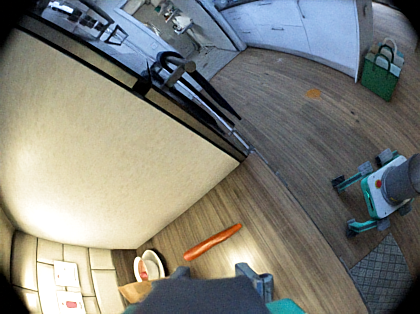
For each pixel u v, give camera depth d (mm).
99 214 226
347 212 641
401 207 234
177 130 186
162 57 313
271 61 1554
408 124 352
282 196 229
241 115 1562
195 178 277
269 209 235
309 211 834
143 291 166
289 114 1192
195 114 186
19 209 91
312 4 458
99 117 122
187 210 356
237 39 1851
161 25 2783
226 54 2351
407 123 361
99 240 300
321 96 1013
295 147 1069
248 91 1624
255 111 1457
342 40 548
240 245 240
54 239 202
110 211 235
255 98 1517
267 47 1648
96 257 303
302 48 1063
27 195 99
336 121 876
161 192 263
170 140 192
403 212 213
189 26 2210
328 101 957
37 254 121
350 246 526
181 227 348
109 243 337
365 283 290
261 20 1101
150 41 1424
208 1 1213
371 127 641
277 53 1534
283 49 1413
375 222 337
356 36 395
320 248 152
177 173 245
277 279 170
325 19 504
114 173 183
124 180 201
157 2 1919
